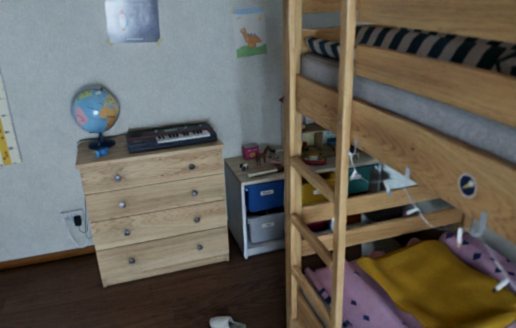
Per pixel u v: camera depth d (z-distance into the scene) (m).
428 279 1.749
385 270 1.822
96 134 2.725
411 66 0.960
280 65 2.917
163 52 2.670
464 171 0.853
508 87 0.721
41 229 2.833
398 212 2.664
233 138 3.002
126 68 2.640
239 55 2.811
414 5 0.918
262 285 2.581
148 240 2.583
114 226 2.489
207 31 2.702
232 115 2.941
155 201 2.508
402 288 1.724
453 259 1.845
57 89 2.568
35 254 2.880
